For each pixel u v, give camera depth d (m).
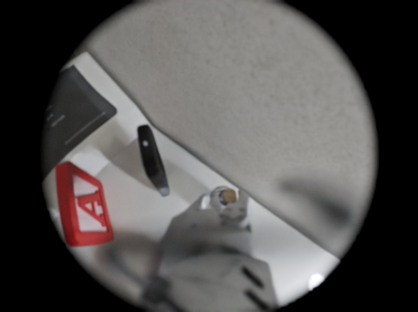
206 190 0.263
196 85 0.165
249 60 0.111
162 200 0.245
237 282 0.069
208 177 0.274
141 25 0.143
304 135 0.129
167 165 0.273
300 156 0.149
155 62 0.176
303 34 0.077
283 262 0.226
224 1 0.087
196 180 0.268
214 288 0.062
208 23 0.106
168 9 0.113
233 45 0.109
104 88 0.251
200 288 0.062
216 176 0.277
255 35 0.095
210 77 0.146
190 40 0.127
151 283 0.053
